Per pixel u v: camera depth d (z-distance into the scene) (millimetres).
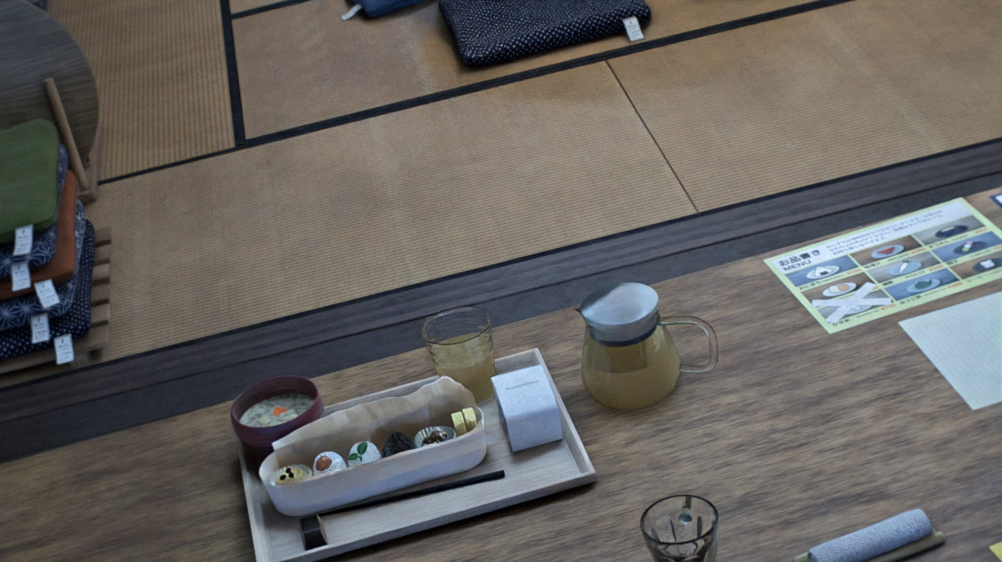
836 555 1829
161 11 5615
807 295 2309
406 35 5053
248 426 2157
